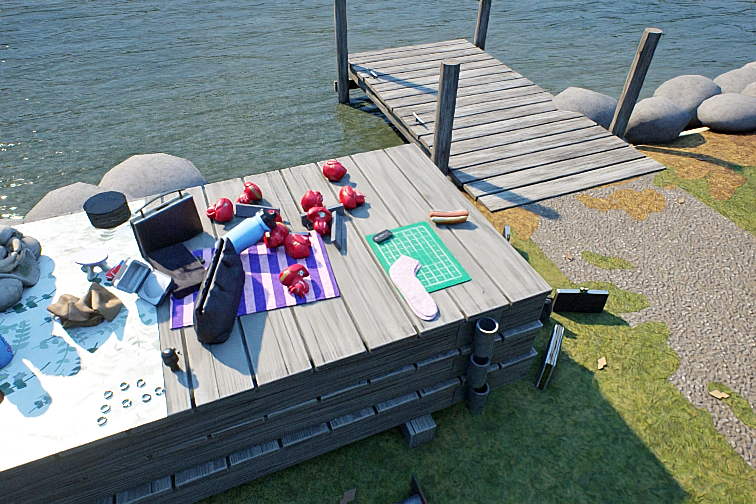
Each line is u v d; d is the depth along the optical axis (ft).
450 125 8.722
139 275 4.436
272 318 4.308
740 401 5.736
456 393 5.174
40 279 4.633
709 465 5.162
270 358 3.989
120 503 4.074
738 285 7.179
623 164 9.617
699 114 11.259
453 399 5.236
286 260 4.848
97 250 4.668
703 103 11.361
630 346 6.322
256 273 4.706
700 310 6.804
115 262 4.819
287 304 4.410
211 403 3.708
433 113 11.207
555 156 9.822
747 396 5.790
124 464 3.846
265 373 3.881
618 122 10.438
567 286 7.134
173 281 4.417
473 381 4.844
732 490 4.975
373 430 5.004
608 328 6.545
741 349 6.306
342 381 4.277
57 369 3.883
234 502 4.842
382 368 4.395
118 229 5.204
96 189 7.267
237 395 3.770
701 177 9.352
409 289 4.509
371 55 13.943
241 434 4.243
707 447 5.310
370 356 4.203
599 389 5.845
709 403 5.715
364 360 4.205
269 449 4.437
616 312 6.760
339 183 5.911
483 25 14.174
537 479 5.040
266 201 5.625
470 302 4.474
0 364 3.846
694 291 7.078
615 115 10.463
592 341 6.384
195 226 5.069
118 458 3.747
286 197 5.688
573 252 7.694
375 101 12.747
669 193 8.943
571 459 5.201
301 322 4.281
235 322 4.274
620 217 8.386
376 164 6.244
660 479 5.051
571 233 8.048
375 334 4.187
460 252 4.989
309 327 4.240
